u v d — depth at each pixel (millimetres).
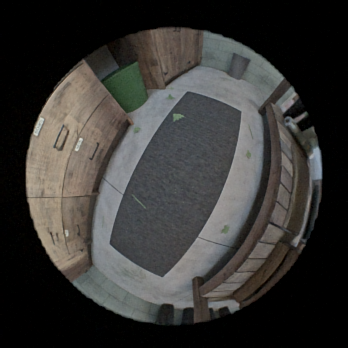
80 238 336
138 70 298
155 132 544
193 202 461
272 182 274
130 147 557
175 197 476
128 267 438
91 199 497
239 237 393
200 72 645
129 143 564
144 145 545
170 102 579
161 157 515
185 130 519
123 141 575
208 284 235
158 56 243
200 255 410
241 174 449
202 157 485
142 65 331
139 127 573
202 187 464
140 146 548
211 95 552
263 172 425
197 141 501
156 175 504
